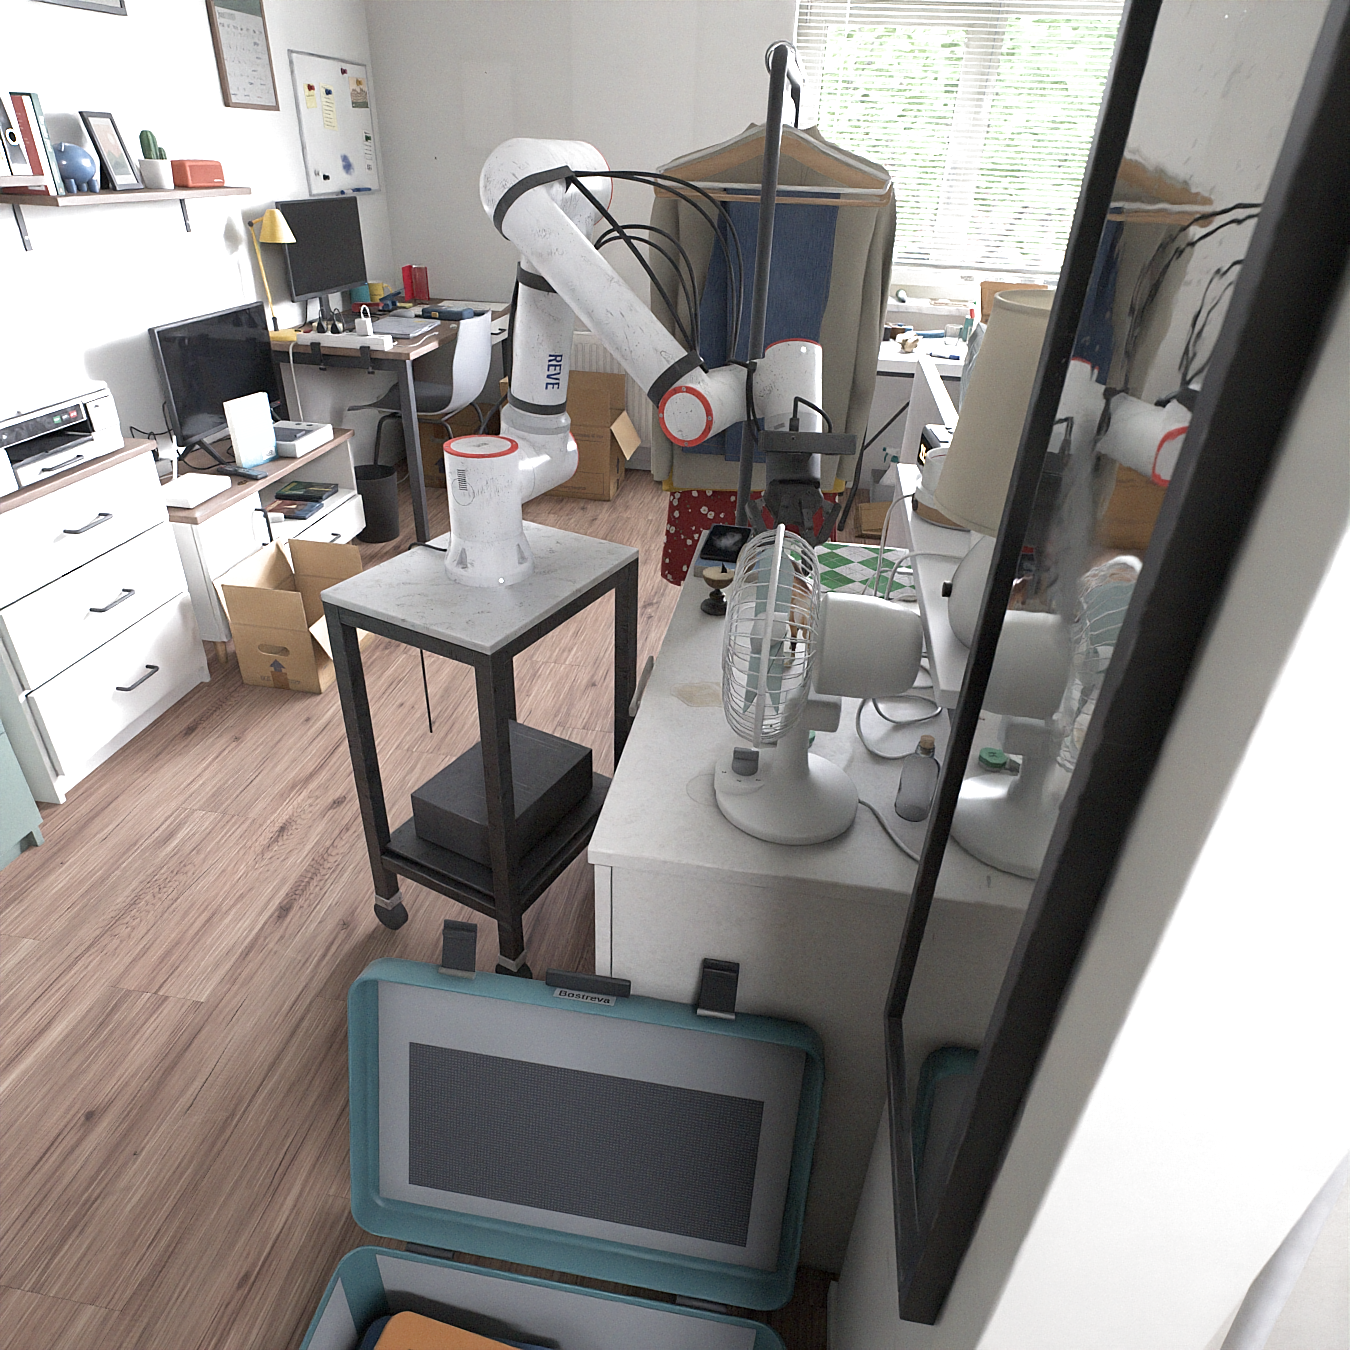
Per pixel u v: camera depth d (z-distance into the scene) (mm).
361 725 1523
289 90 3182
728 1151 1043
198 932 1753
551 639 2847
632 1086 1040
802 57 3517
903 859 926
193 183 2584
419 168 3875
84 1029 1555
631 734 1105
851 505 4057
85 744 2093
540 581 1467
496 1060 1058
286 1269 1239
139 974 1661
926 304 3811
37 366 2279
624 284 1177
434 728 2392
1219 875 339
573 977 1011
